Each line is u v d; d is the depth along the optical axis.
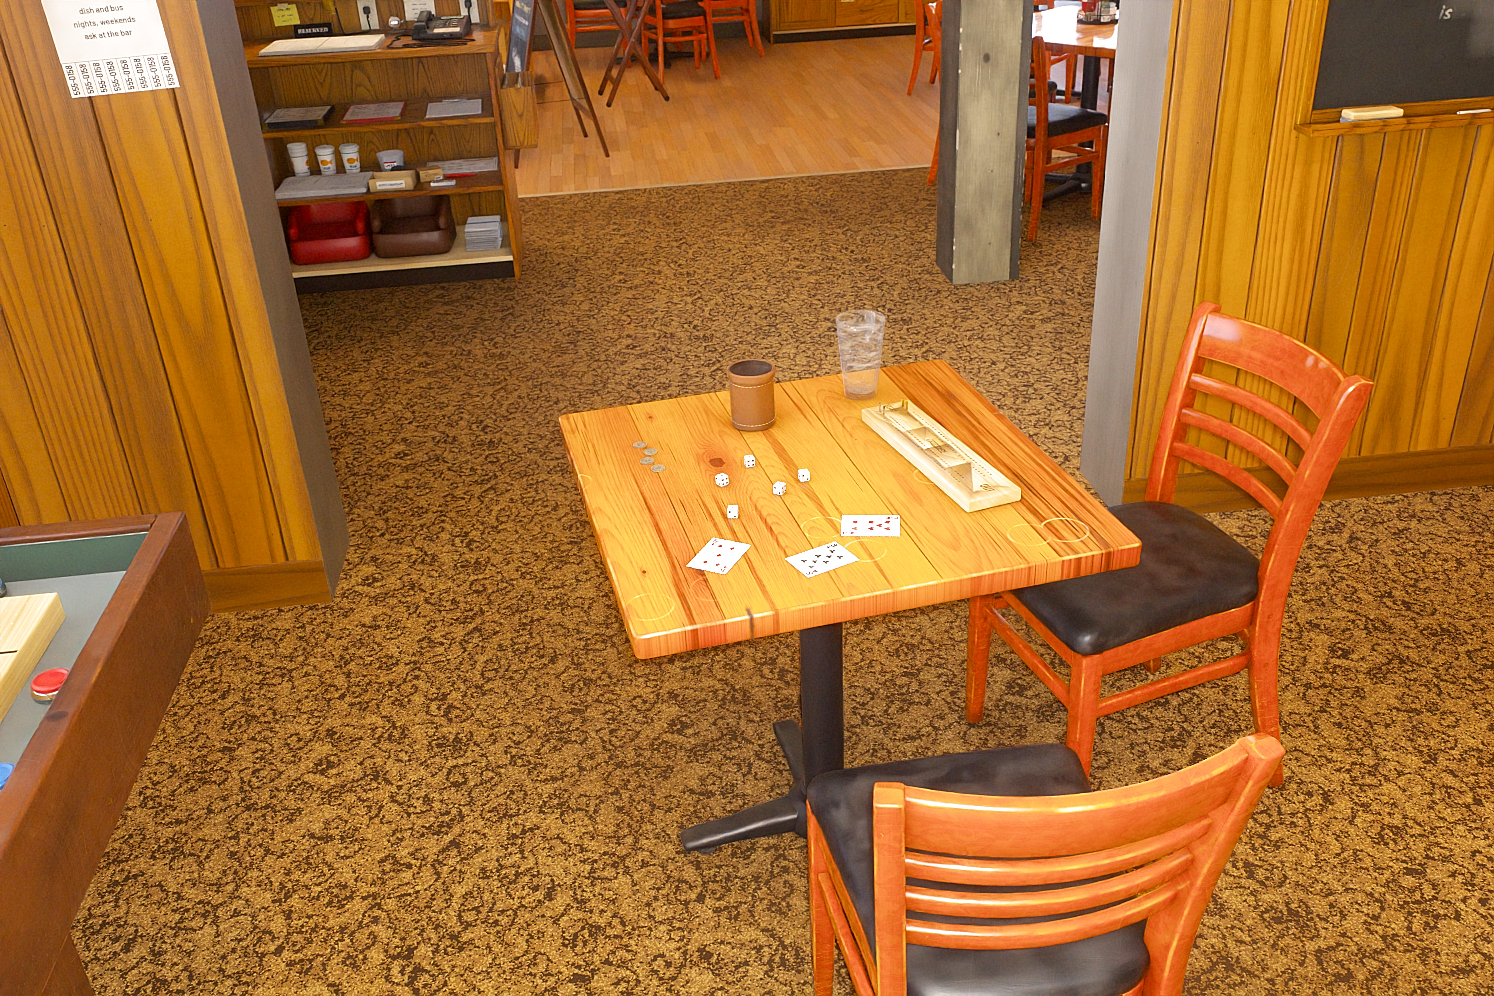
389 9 5.383
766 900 2.339
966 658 2.960
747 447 2.249
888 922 1.460
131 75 2.674
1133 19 3.076
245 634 3.177
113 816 1.688
